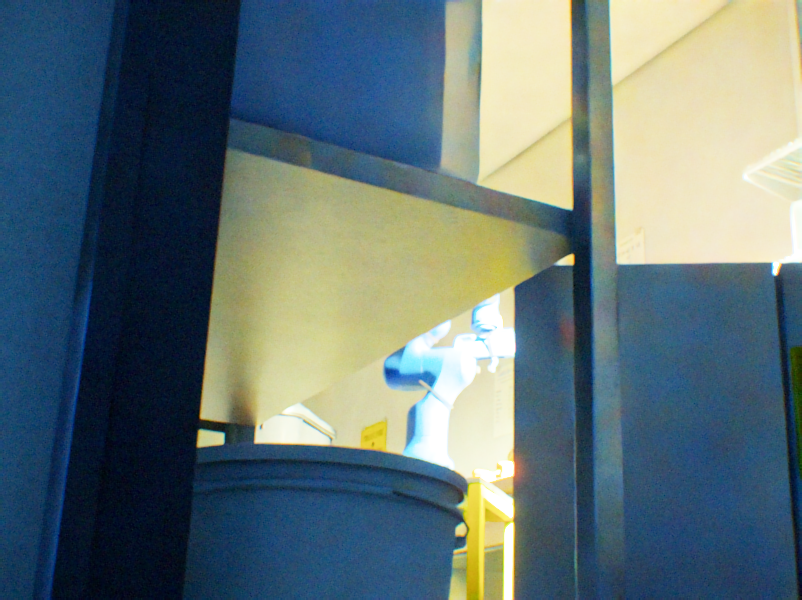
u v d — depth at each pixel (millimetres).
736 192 3850
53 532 633
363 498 991
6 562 654
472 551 2761
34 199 720
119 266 684
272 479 978
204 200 735
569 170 4787
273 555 967
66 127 743
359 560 977
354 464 995
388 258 1217
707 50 4127
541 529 1712
